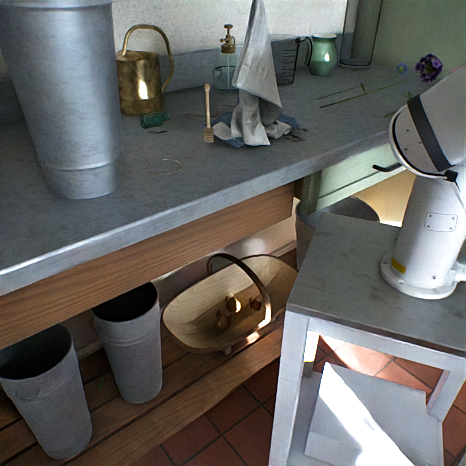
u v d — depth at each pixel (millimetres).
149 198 630
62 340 949
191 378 1207
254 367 1242
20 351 933
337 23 1431
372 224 845
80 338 1335
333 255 755
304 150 795
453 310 641
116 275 646
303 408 1058
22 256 505
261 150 793
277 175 723
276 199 819
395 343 616
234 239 791
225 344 1144
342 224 844
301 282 691
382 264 719
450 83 453
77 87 531
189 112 978
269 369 1419
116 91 591
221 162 745
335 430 904
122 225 566
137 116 947
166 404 1137
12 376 919
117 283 654
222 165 734
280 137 851
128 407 1127
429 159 501
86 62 522
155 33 1037
